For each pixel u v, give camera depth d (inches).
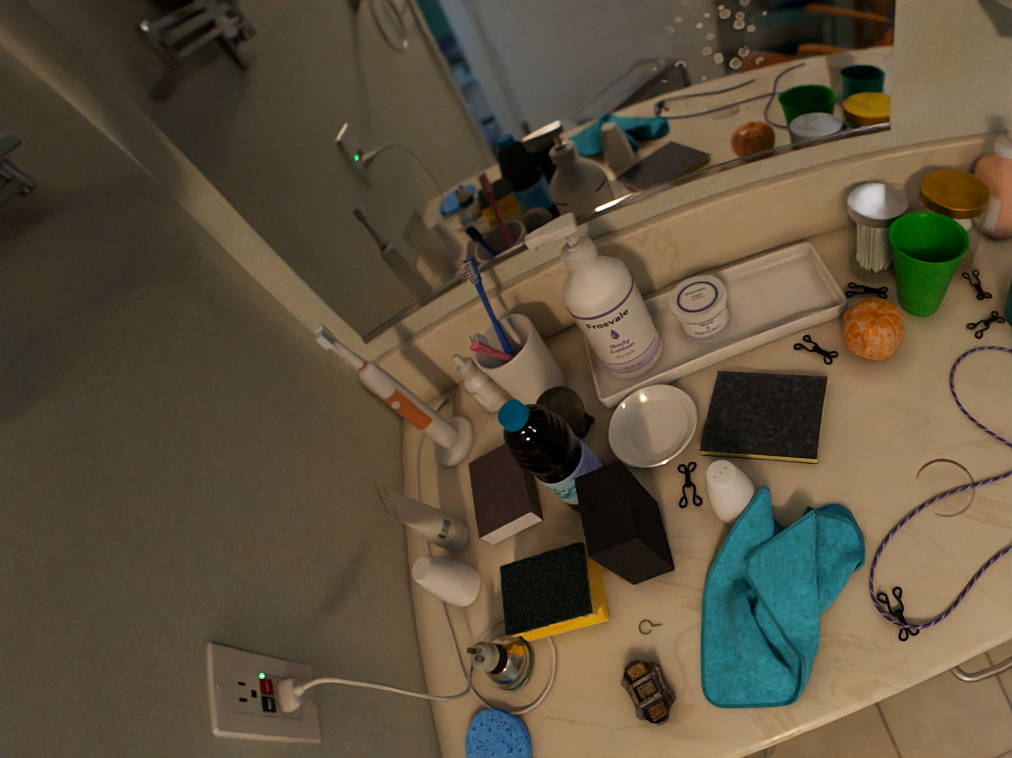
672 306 21.20
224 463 9.96
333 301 15.13
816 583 18.72
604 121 15.56
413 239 15.43
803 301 23.53
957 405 21.85
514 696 18.23
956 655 18.69
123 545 5.49
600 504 16.44
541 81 12.82
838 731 49.57
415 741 16.27
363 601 16.21
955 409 21.79
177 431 7.84
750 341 22.23
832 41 15.84
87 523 4.42
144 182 5.26
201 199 7.49
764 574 18.69
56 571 3.47
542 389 20.94
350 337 17.33
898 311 21.08
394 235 14.71
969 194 20.58
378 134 10.83
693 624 19.14
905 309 23.15
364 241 14.01
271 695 9.84
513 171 15.52
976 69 18.99
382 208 13.40
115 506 5.34
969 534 20.09
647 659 18.74
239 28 4.50
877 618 19.15
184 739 6.11
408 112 10.90
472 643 18.87
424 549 20.17
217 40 4.28
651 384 21.82
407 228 14.84
